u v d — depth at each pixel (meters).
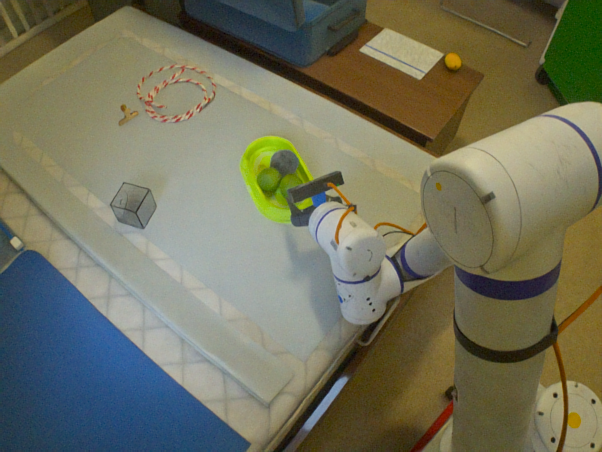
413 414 1.407
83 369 0.948
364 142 1.341
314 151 1.317
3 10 2.344
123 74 1.513
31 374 0.934
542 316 0.456
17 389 0.912
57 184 1.241
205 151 1.313
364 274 0.889
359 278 0.903
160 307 1.042
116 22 1.704
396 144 1.339
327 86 1.580
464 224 0.409
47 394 0.911
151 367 0.958
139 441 0.868
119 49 1.598
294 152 1.265
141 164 1.284
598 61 1.799
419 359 1.511
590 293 1.646
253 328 1.019
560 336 1.549
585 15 1.815
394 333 1.563
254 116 1.395
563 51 2.028
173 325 1.019
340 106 1.547
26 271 1.076
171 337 1.002
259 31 1.621
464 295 0.483
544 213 0.380
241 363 0.974
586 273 1.696
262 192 1.230
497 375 0.503
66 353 0.966
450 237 0.439
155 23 1.692
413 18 2.667
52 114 1.404
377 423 1.392
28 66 2.396
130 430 0.880
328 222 0.925
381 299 0.949
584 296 1.639
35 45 2.514
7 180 1.249
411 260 0.902
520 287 0.429
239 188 1.239
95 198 1.215
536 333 0.466
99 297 1.052
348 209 0.929
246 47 1.705
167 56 1.568
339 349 1.020
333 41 1.664
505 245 0.373
